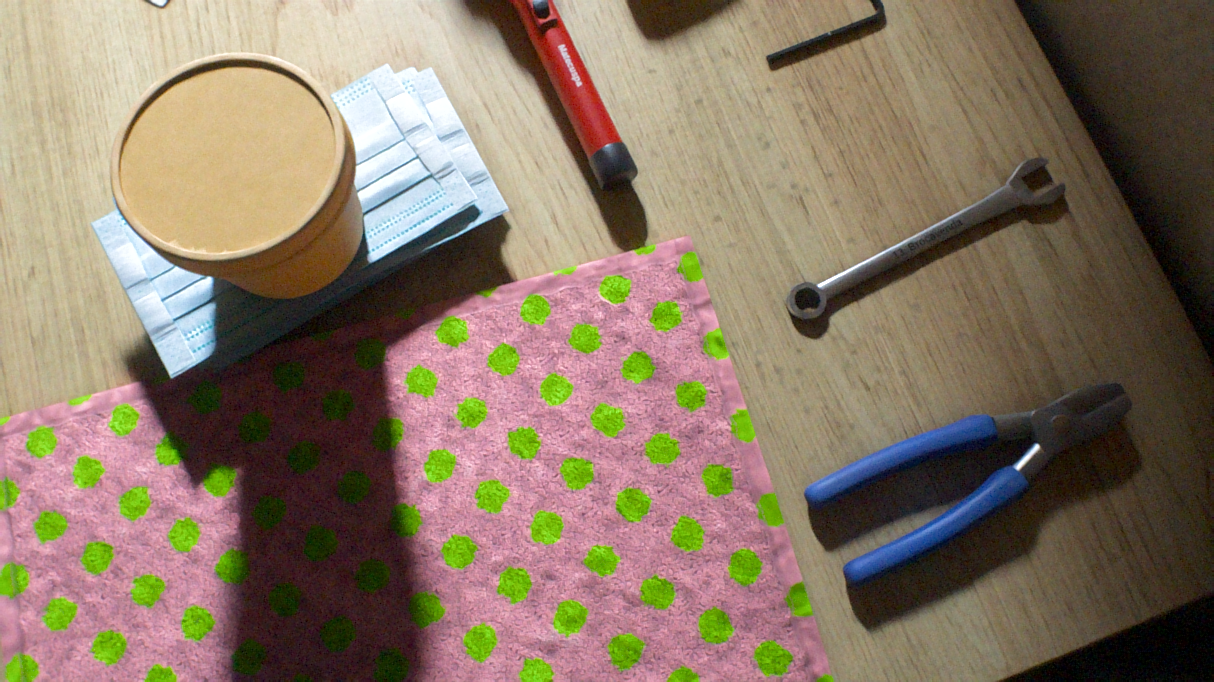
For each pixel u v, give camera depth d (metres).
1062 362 0.434
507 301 0.438
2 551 0.405
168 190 0.339
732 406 0.424
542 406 0.424
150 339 0.438
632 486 0.413
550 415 0.423
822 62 0.480
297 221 0.337
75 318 0.441
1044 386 0.431
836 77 0.477
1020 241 0.451
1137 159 0.454
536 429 0.421
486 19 0.487
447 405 0.424
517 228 0.453
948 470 0.420
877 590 0.405
